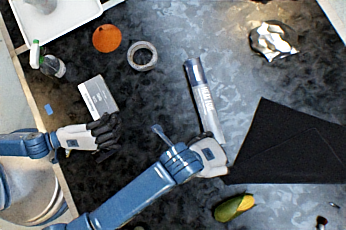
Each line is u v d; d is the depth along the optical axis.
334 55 1.172
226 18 1.288
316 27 1.197
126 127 1.354
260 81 1.231
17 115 2.398
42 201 1.984
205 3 1.316
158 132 0.929
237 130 1.235
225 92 1.261
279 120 1.196
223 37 1.284
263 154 1.193
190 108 1.291
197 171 0.805
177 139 1.293
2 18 1.578
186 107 1.296
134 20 1.391
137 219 1.304
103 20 1.430
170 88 1.320
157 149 1.310
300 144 1.165
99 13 1.409
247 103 1.235
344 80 1.155
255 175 1.188
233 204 1.165
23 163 2.044
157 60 1.347
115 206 0.903
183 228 1.253
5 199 1.987
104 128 1.177
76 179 1.391
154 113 1.328
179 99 1.306
